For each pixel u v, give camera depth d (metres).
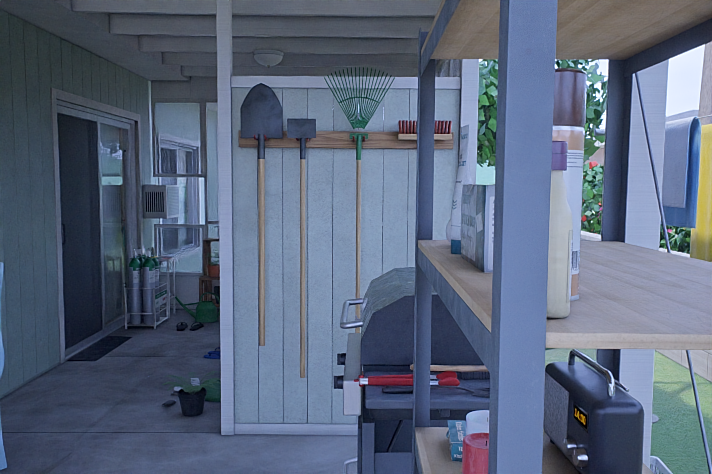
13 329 4.559
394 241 3.712
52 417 4.068
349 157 3.672
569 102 0.617
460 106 3.638
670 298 0.658
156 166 7.419
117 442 3.681
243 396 3.794
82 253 6.136
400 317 1.933
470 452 0.969
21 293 4.658
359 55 6.308
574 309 0.595
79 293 5.693
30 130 4.766
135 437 3.752
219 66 3.608
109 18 5.029
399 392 1.740
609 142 1.314
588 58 1.287
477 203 0.872
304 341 3.686
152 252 6.629
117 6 4.392
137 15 5.025
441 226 3.704
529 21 0.478
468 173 1.033
